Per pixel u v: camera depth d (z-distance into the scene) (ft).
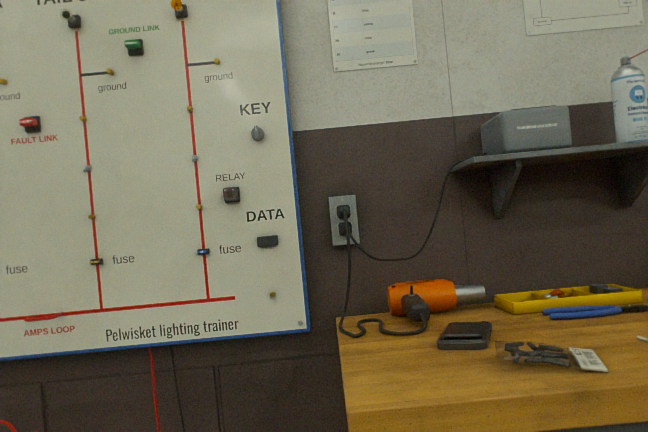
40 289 3.906
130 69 3.921
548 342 2.691
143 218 3.911
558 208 4.105
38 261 3.908
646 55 4.116
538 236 4.104
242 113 3.918
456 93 4.114
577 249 4.103
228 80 3.920
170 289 3.906
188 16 3.924
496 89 4.114
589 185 4.107
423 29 4.118
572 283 4.100
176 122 3.917
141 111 3.918
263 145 3.915
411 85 4.114
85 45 3.923
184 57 3.921
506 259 4.102
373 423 1.976
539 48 4.117
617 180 4.107
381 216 4.105
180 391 4.084
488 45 4.117
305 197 4.107
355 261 4.102
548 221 4.105
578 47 4.117
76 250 3.909
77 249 3.909
